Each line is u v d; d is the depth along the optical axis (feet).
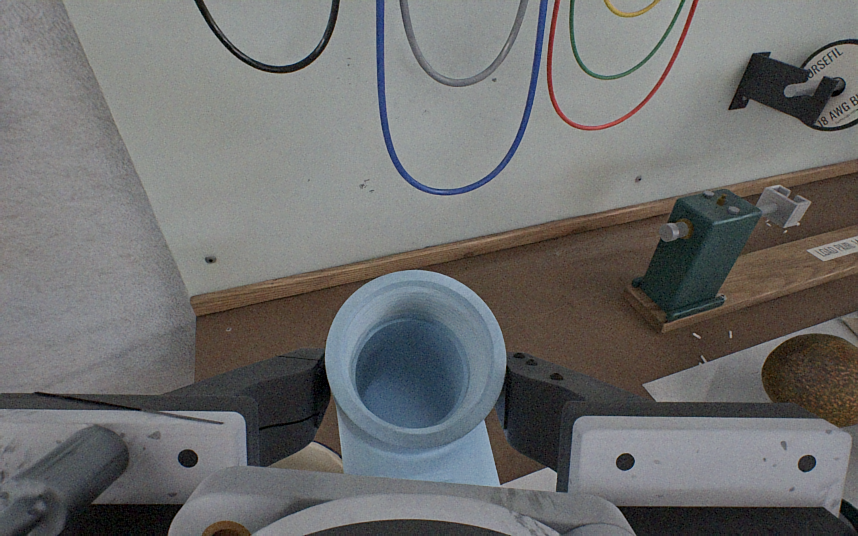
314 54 1.010
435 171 1.519
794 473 0.239
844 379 1.084
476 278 1.685
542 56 1.401
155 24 1.026
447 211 1.639
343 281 1.626
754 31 1.628
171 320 1.607
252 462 0.250
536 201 1.761
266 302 1.566
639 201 1.973
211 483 0.173
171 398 0.250
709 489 0.239
